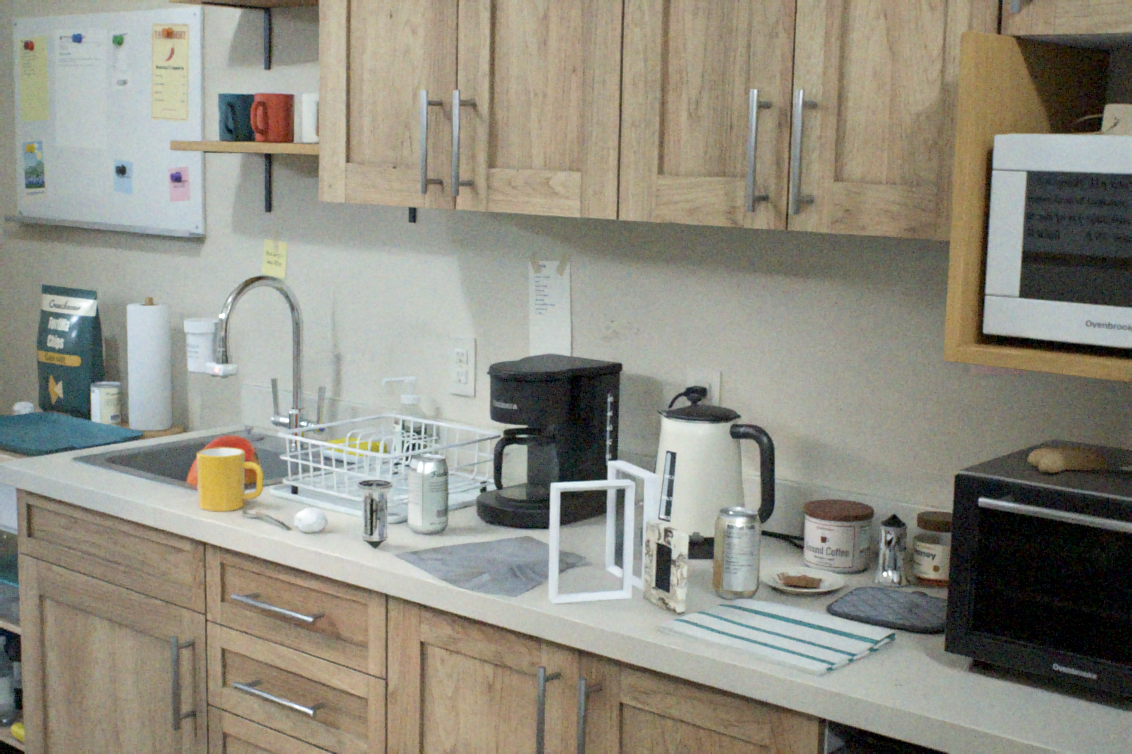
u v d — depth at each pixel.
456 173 2.573
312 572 2.509
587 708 2.216
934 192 2.084
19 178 4.032
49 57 3.894
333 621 2.557
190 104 3.555
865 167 2.154
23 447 3.333
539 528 2.663
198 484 2.738
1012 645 1.930
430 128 2.657
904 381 2.497
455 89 2.612
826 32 2.162
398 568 2.400
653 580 2.242
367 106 2.760
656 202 2.375
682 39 2.324
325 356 3.365
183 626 2.808
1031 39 2.039
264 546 2.579
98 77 3.769
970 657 1.983
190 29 3.529
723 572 2.263
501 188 2.569
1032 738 1.766
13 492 3.380
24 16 3.968
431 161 2.664
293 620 2.622
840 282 2.553
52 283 4.003
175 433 3.589
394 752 2.483
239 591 2.707
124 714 2.970
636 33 2.366
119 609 2.932
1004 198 1.945
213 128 3.530
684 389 2.772
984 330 1.979
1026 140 1.919
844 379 2.566
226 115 3.244
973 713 1.840
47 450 3.313
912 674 1.971
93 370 3.717
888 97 2.121
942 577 2.346
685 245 2.740
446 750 2.419
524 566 2.379
